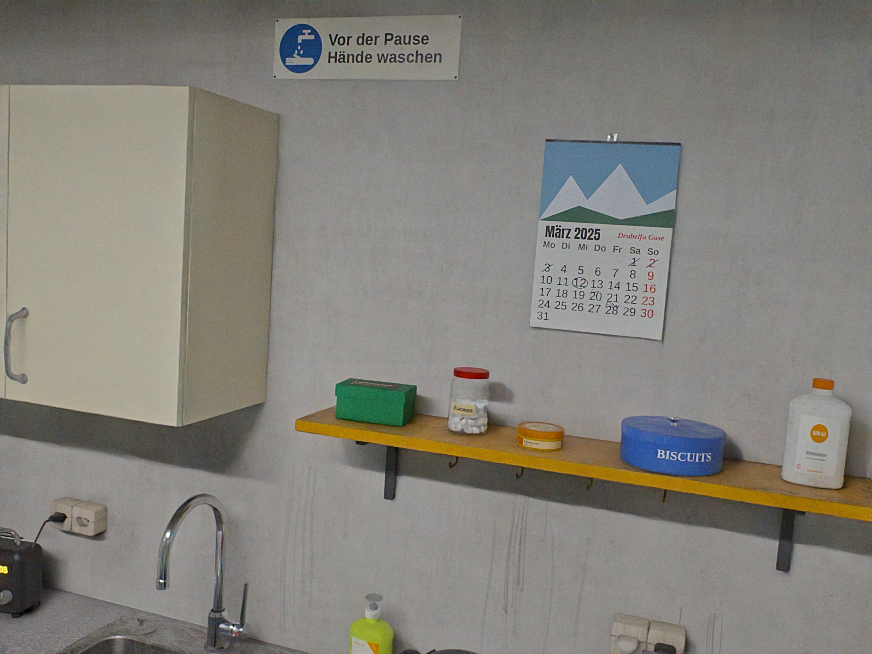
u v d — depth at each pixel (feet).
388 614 5.657
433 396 5.424
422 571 5.548
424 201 5.339
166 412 4.929
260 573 5.973
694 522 4.934
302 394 5.745
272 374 5.812
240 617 5.751
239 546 6.015
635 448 4.464
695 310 4.838
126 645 5.908
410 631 5.612
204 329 5.071
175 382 4.891
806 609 4.764
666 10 4.762
